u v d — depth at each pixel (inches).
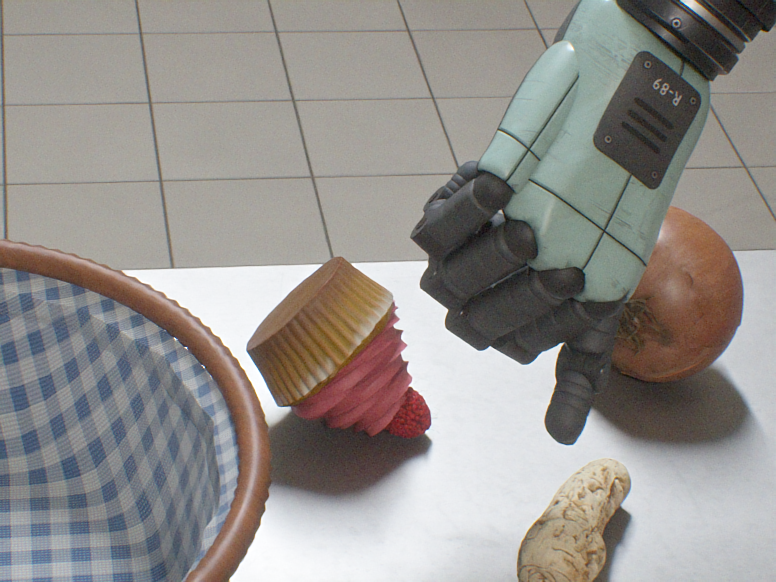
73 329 31.17
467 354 36.24
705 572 31.97
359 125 112.19
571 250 29.02
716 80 119.48
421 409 33.81
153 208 103.82
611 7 29.54
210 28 120.26
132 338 30.45
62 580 30.18
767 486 33.82
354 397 33.05
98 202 103.91
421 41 120.82
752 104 117.39
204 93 113.88
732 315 34.64
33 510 31.39
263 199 105.27
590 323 30.00
